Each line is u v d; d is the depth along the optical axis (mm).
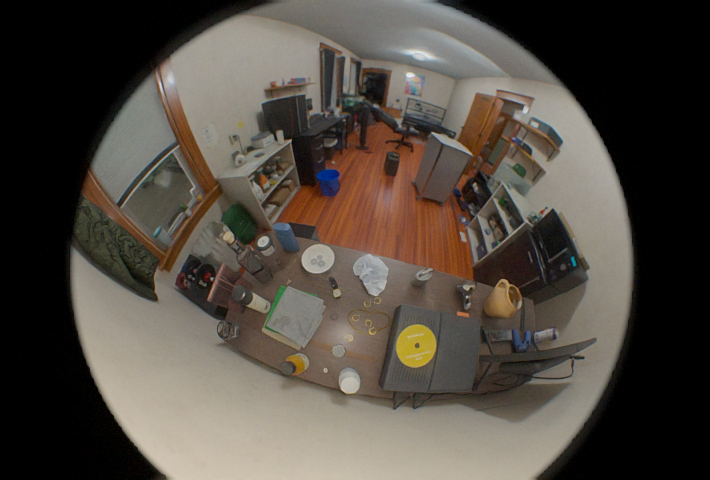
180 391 86
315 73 1225
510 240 935
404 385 312
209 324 538
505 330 403
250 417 136
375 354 401
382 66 2135
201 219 974
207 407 99
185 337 257
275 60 537
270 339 401
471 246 1533
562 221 363
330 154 2150
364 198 1824
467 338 363
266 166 1535
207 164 799
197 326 406
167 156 391
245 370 307
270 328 402
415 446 135
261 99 877
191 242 924
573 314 315
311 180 1790
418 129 2932
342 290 482
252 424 121
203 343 308
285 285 479
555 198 524
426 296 483
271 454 78
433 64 1229
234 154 962
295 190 1777
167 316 275
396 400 314
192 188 772
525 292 664
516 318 441
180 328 281
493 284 1044
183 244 830
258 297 378
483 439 99
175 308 399
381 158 2388
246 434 94
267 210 1535
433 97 2740
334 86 2030
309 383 408
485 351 392
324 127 1353
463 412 250
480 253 1405
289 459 80
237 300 301
